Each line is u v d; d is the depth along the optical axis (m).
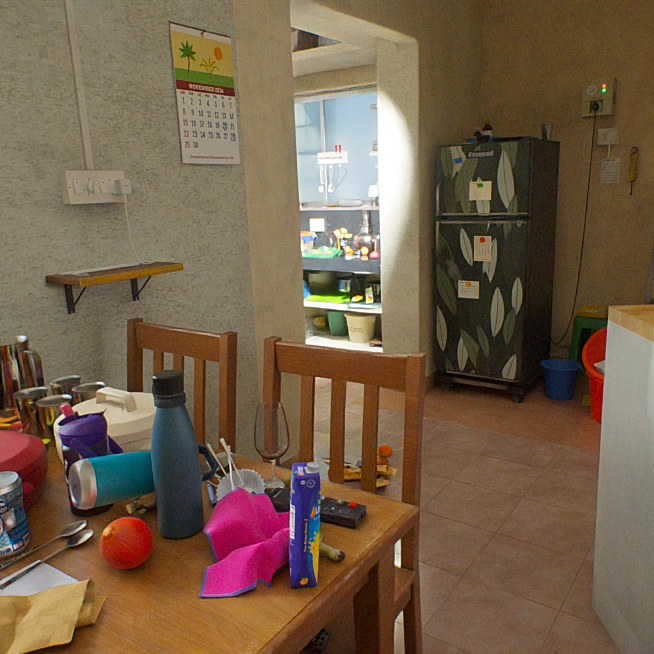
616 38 3.659
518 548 2.211
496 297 3.534
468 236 3.556
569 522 2.366
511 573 2.074
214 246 2.287
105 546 0.865
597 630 1.808
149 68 1.984
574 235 4.002
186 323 2.210
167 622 0.787
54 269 1.782
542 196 3.517
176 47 2.051
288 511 1.027
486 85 4.131
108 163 1.893
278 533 0.885
